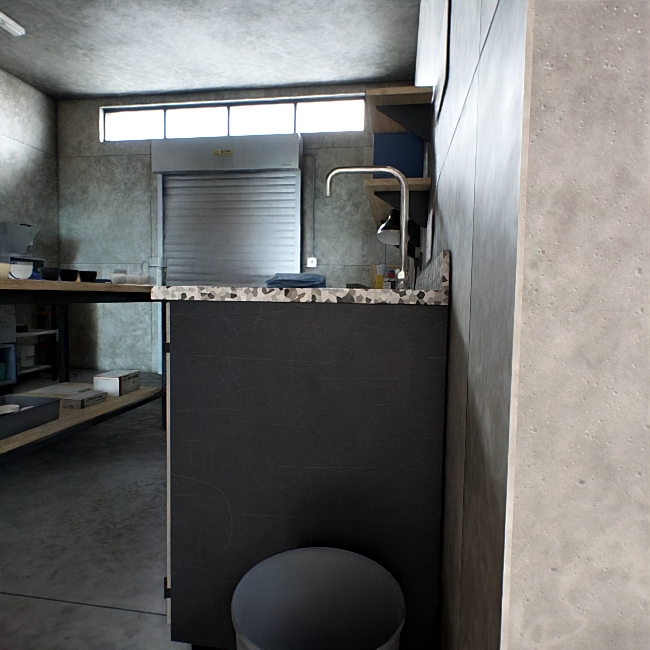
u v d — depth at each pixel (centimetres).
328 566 89.8
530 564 41.2
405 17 350.7
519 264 39.9
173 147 474.4
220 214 488.5
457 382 76.4
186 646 114.6
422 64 264.1
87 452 252.4
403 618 70.9
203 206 490.8
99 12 351.1
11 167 457.4
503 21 47.9
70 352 529.2
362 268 470.0
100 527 172.0
